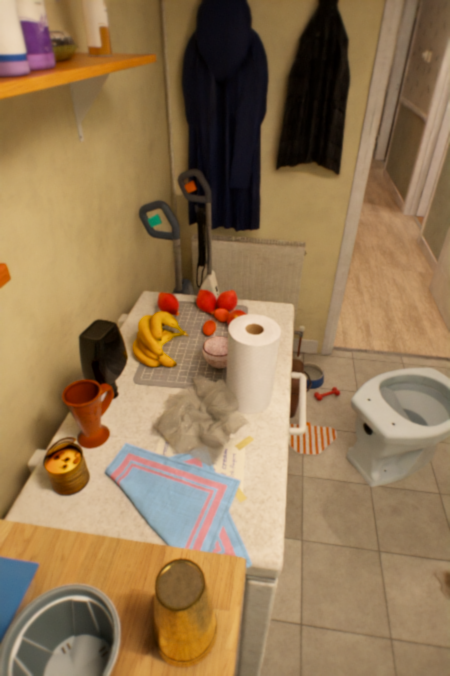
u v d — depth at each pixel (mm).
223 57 1683
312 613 1488
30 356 1072
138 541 765
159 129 1911
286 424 1077
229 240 2224
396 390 1994
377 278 3483
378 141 6436
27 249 1015
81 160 1232
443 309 3013
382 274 3541
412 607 1507
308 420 2219
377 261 3735
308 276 2377
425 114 4214
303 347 2657
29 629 572
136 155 1662
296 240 2261
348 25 1691
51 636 612
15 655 543
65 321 1234
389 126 6320
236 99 1802
